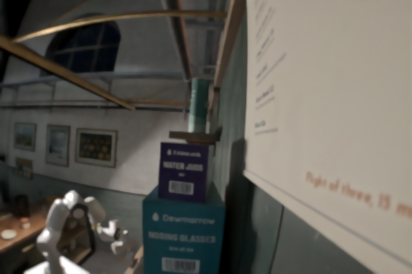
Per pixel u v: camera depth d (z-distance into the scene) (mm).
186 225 291
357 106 55
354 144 56
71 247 2057
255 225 201
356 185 53
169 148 312
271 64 155
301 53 99
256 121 199
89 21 393
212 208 293
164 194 310
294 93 110
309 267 84
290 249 112
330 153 71
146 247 286
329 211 66
